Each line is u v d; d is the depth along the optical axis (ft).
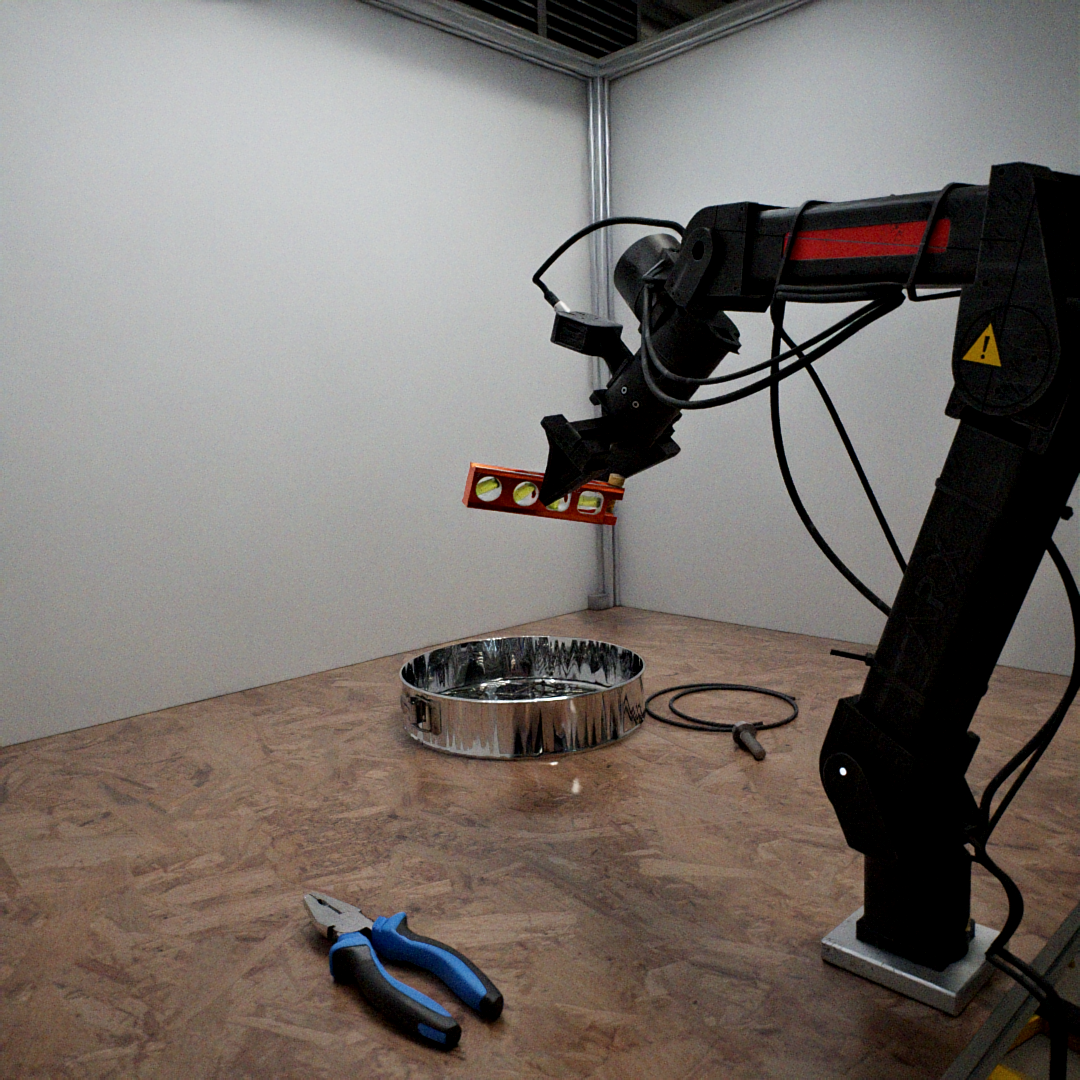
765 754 2.971
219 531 3.836
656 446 2.597
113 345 3.487
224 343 3.795
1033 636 3.886
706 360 2.241
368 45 4.180
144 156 3.520
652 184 5.050
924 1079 1.520
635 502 5.387
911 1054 1.580
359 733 3.351
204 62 3.658
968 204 1.516
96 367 3.450
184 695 3.777
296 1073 1.579
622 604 5.549
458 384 4.684
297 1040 1.665
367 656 4.404
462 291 4.662
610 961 1.880
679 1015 1.703
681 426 5.088
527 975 1.841
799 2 4.287
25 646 3.343
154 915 2.116
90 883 2.278
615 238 5.279
